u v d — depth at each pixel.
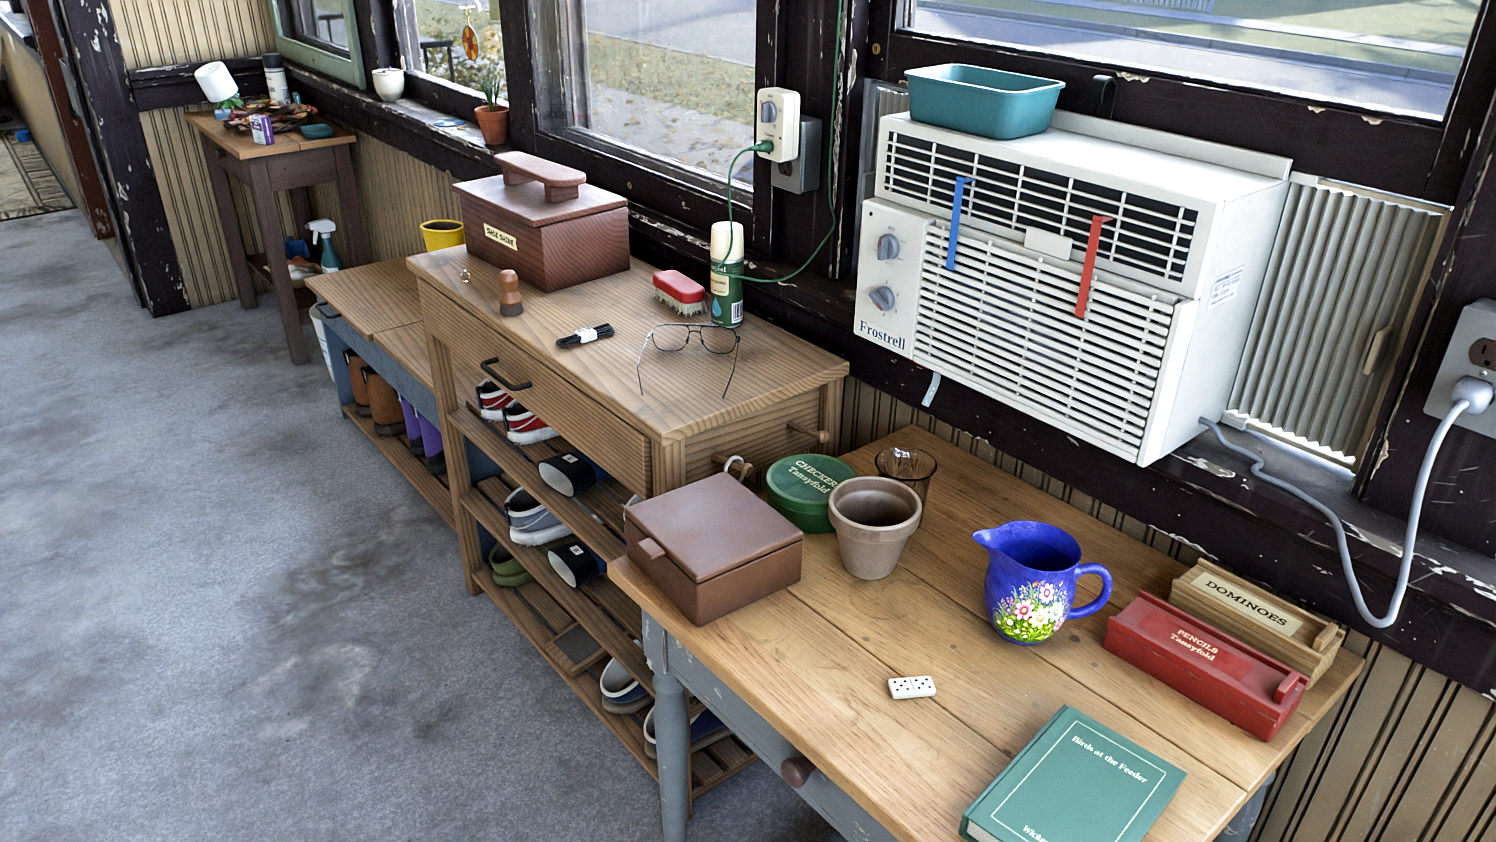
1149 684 1.045
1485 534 0.951
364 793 1.785
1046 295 1.136
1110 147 1.140
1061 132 1.204
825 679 1.048
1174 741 0.975
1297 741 0.992
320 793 1.782
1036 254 1.126
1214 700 1.003
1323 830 1.194
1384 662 1.072
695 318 1.650
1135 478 1.237
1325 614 1.090
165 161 3.505
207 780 1.800
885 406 1.593
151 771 1.814
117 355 3.398
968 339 1.233
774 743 1.095
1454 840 1.065
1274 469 1.098
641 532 1.173
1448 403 0.902
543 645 2.044
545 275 1.722
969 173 1.178
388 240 3.270
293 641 2.138
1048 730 0.948
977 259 1.199
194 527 2.505
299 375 3.279
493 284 1.775
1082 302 1.080
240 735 1.898
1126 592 1.183
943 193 1.220
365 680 2.039
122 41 3.274
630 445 1.391
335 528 2.514
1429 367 0.947
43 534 2.464
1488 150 0.858
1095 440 1.128
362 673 2.057
